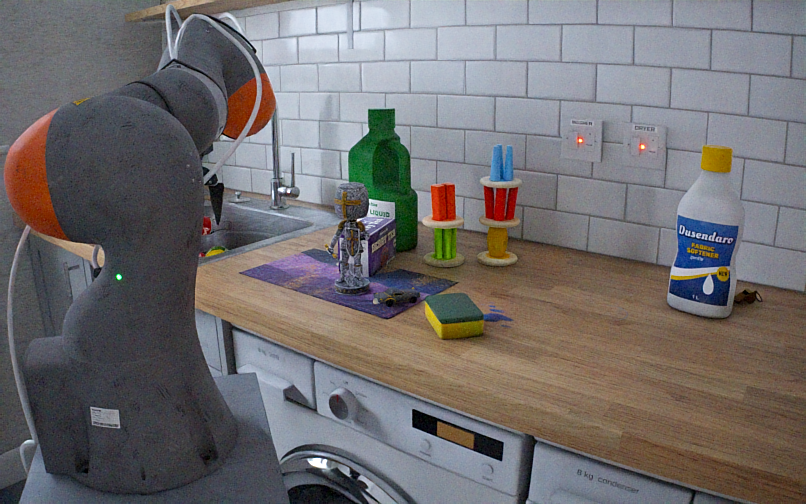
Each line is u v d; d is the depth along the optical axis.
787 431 0.579
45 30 1.658
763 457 0.541
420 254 1.239
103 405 0.636
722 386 0.689
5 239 1.677
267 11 1.663
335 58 1.541
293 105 1.670
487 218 1.169
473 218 1.397
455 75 1.339
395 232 1.202
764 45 0.931
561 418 0.654
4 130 1.617
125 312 0.621
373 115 1.220
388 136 1.227
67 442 0.656
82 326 0.629
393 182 1.264
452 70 1.340
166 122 0.625
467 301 0.902
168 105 0.750
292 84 1.655
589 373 0.744
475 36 1.285
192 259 0.671
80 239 0.623
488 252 1.214
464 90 1.336
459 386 0.733
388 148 1.233
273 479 0.689
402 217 1.230
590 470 0.705
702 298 0.892
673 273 0.929
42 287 1.731
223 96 0.848
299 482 1.023
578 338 0.845
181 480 0.663
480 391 0.715
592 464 0.704
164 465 0.654
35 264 1.730
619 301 0.976
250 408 0.845
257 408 0.846
